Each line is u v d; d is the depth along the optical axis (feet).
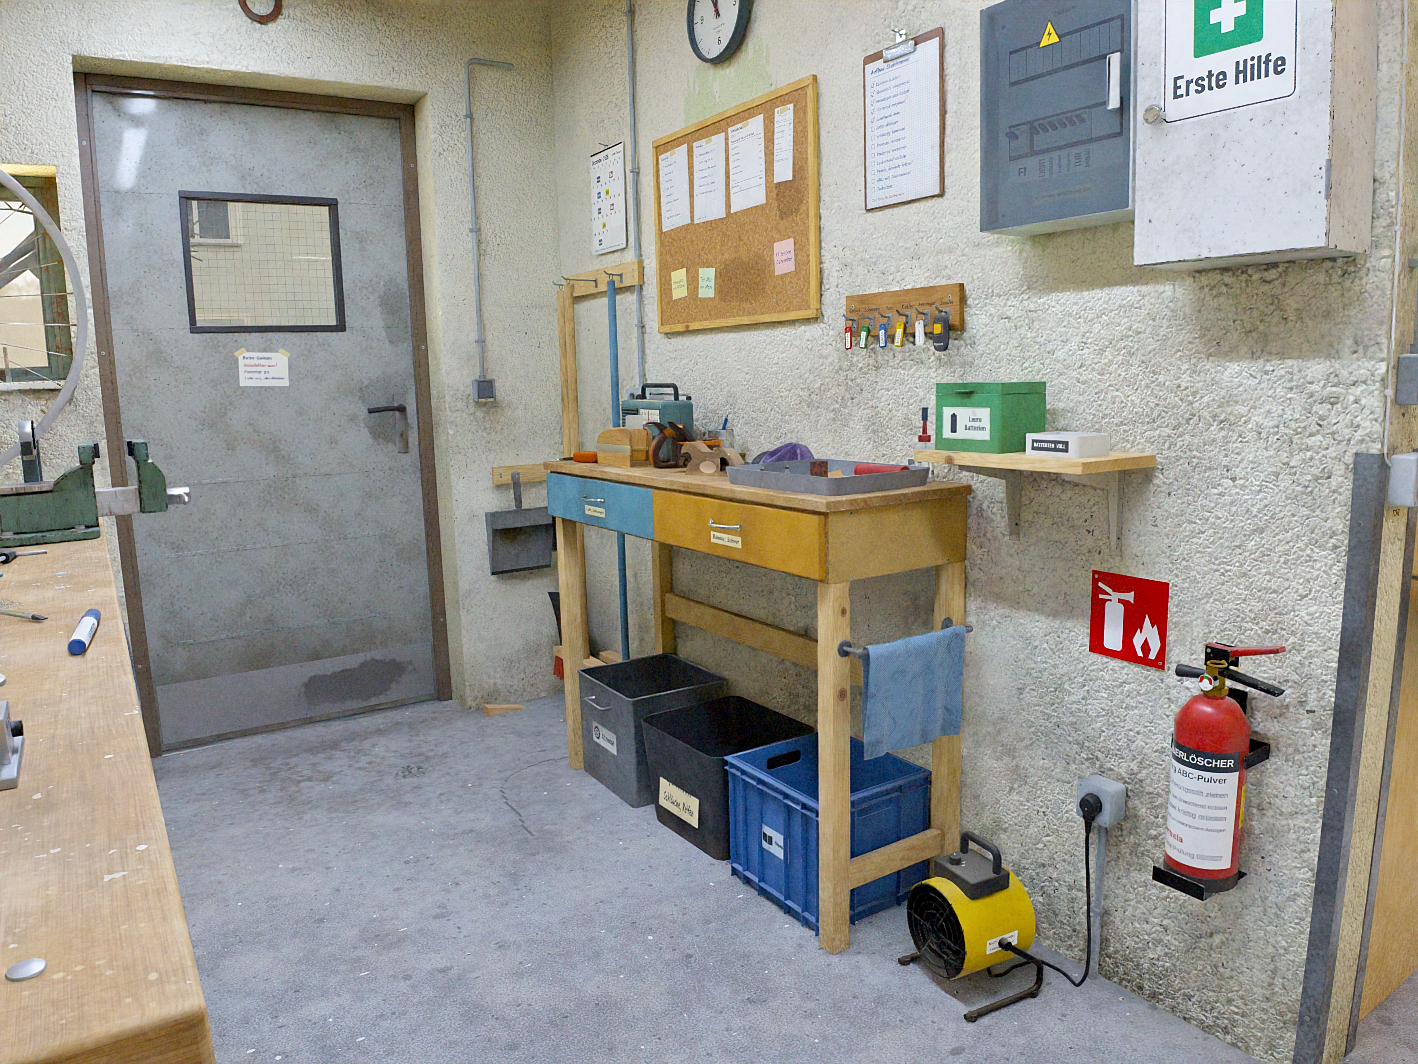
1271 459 4.699
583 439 11.040
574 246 10.723
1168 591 5.231
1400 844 5.254
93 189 8.913
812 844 6.406
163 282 9.428
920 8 6.232
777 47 7.467
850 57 6.816
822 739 6.062
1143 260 4.669
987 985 5.841
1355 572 4.405
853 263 7.055
